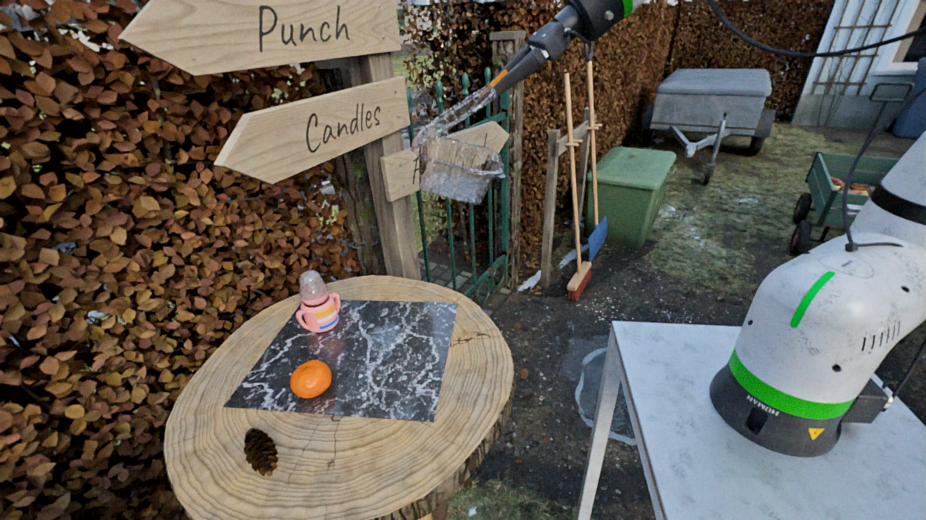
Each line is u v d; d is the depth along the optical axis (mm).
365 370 746
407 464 586
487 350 777
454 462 584
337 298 874
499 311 2525
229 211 1057
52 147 884
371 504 540
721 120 3832
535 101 2585
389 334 829
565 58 2657
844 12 5023
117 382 906
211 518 536
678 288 2621
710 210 3577
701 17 5878
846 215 517
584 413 1848
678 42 6147
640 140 5578
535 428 1796
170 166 909
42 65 715
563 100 2779
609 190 2959
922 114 4787
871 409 527
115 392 905
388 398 687
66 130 886
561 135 2913
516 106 2109
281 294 1248
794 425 512
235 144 644
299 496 555
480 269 2958
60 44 684
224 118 954
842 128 5512
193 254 1074
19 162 675
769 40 5580
